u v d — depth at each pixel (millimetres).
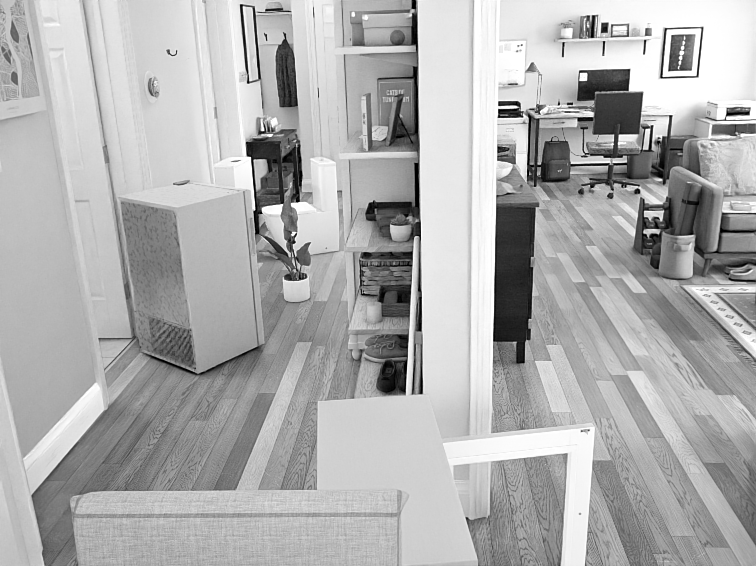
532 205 3317
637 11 7631
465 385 2326
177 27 4356
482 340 2257
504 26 7760
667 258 4696
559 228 6003
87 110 3645
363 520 945
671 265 4688
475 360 2268
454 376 2318
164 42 4136
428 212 2148
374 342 3452
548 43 7788
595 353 3680
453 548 1379
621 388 3315
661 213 6367
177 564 968
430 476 1605
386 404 1924
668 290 4517
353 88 3261
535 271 4958
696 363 3533
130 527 959
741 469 2684
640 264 5027
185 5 4506
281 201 6058
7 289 2566
